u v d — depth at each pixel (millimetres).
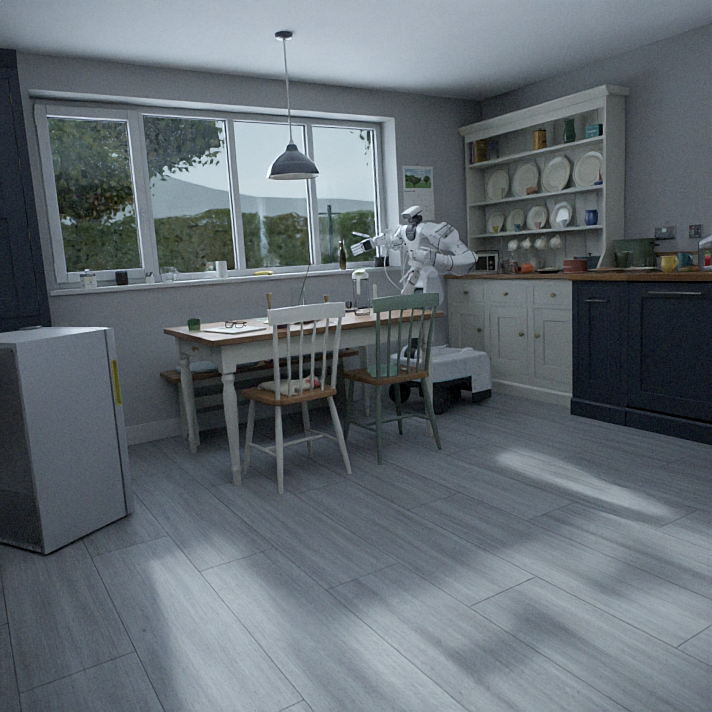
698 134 3791
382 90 4731
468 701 1561
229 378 3060
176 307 4071
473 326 5039
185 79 3957
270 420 4404
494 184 5175
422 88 4740
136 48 3515
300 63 3958
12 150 2984
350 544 2445
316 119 4668
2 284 3025
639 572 2117
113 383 2745
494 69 4344
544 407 4325
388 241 4660
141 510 2910
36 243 3076
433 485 3009
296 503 2886
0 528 2596
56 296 3690
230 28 3297
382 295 4918
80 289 3738
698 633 1776
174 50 3584
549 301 4344
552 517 2581
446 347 4745
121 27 3196
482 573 2170
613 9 3344
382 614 1959
